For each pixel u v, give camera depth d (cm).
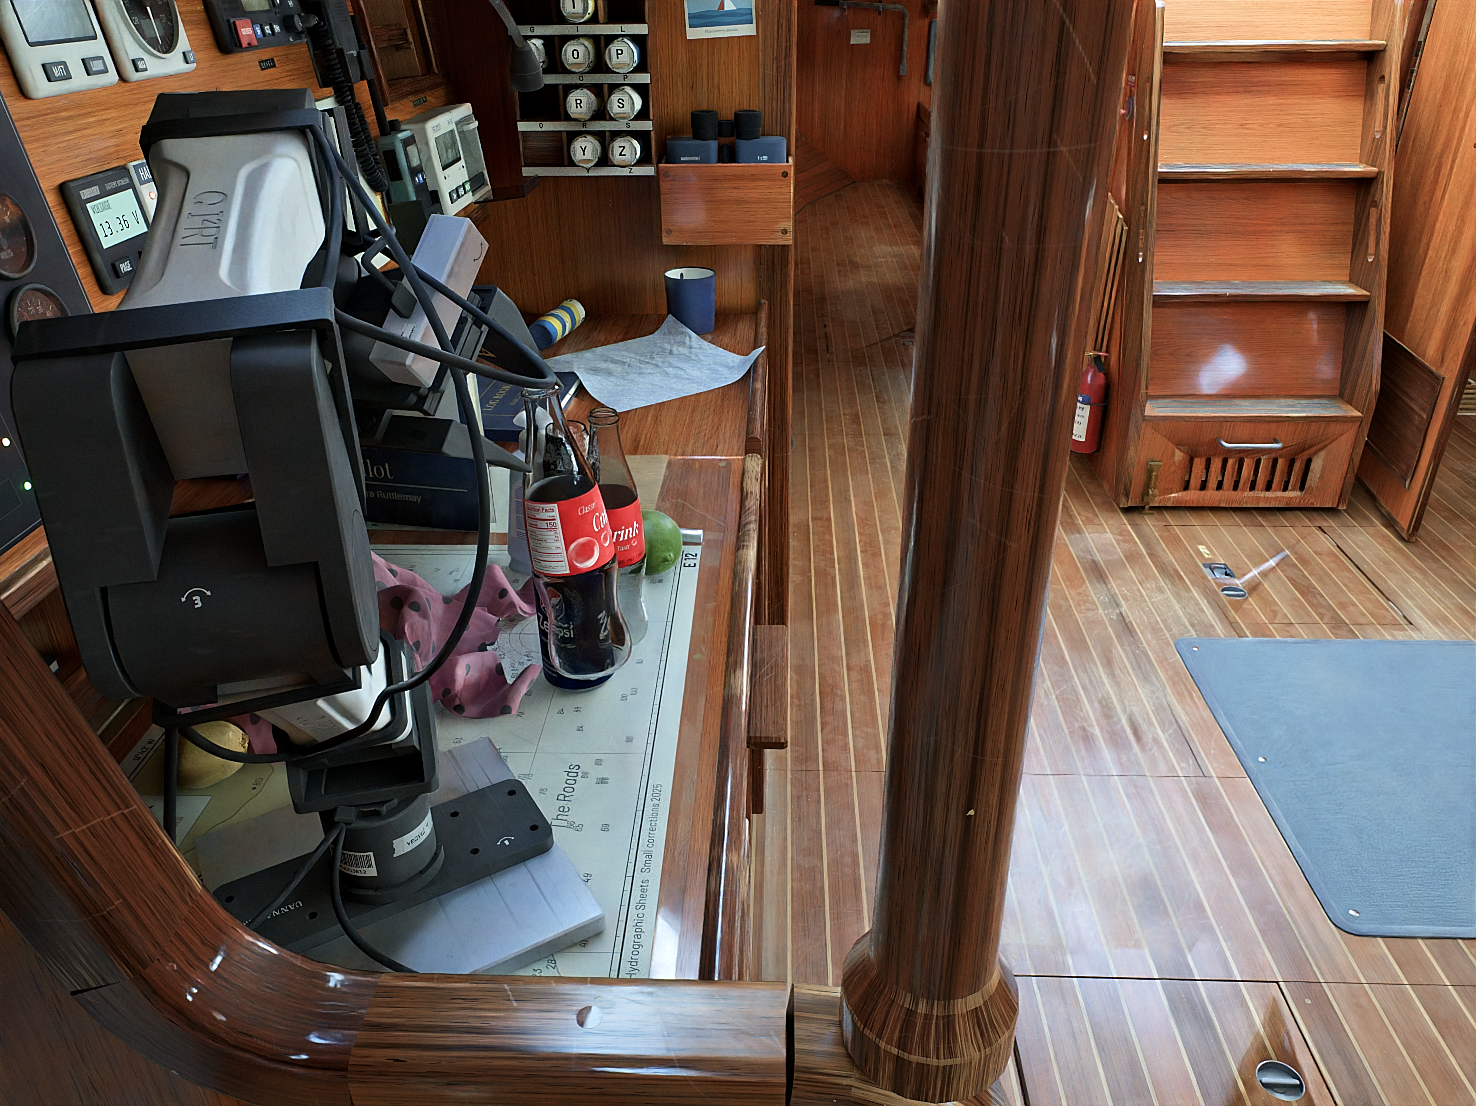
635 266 180.1
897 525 297.0
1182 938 170.7
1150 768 206.6
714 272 171.0
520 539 102.9
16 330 70.6
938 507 26.3
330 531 36.6
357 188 46.9
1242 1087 148.1
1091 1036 155.4
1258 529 292.6
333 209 41.1
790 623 253.5
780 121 167.4
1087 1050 153.4
